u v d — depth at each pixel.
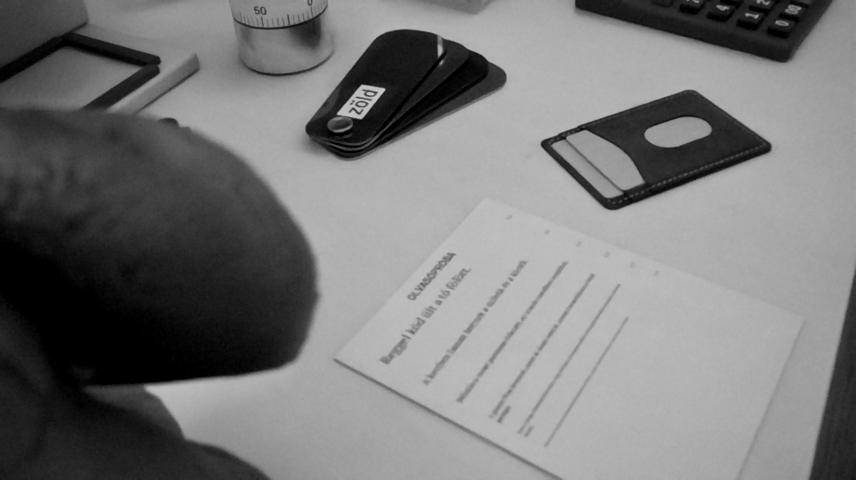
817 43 0.531
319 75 0.528
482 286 0.375
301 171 0.451
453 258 0.390
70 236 0.147
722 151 0.438
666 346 0.343
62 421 0.151
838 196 0.414
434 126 0.478
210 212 0.160
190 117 0.497
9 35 0.517
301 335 0.182
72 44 0.542
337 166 0.453
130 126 0.159
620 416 0.317
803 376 0.330
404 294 0.373
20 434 0.137
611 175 0.428
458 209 0.420
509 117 0.482
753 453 0.304
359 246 0.402
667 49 0.534
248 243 0.164
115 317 0.165
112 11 0.614
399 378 0.336
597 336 0.349
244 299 0.168
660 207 0.413
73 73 0.517
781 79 0.500
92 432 0.161
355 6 0.602
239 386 0.339
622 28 0.558
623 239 0.397
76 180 0.146
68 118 0.155
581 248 0.391
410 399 0.329
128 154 0.155
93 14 0.611
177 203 0.156
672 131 0.456
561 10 0.582
